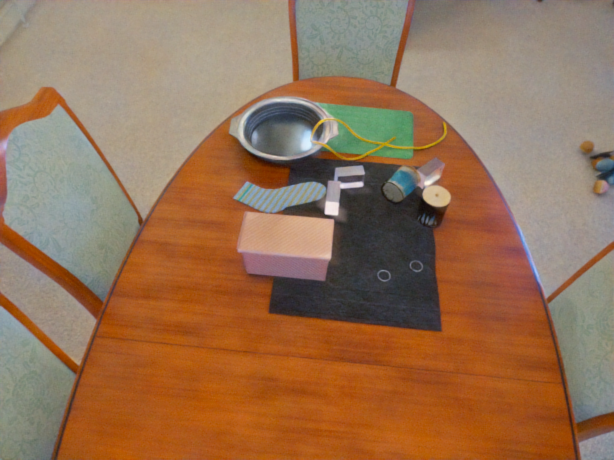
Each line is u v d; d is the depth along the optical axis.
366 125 1.598
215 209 1.397
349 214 1.384
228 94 2.860
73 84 2.905
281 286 1.250
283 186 1.448
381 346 1.161
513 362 1.140
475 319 1.203
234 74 2.967
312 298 1.230
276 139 1.553
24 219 1.155
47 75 2.952
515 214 2.360
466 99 2.845
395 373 1.124
